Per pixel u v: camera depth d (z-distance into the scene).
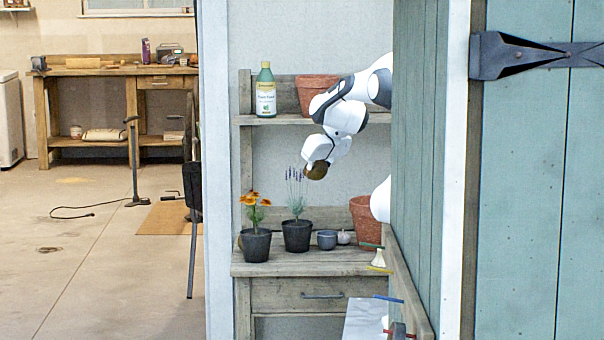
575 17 1.444
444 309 1.550
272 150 3.850
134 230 7.242
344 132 3.275
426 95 1.709
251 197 3.394
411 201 1.918
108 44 9.675
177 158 9.822
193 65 9.407
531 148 1.490
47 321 5.444
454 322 1.555
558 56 1.455
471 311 1.569
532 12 1.444
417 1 1.807
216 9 3.708
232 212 3.909
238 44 3.758
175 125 9.848
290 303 3.429
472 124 1.501
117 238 7.041
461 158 1.495
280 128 3.830
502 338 1.560
